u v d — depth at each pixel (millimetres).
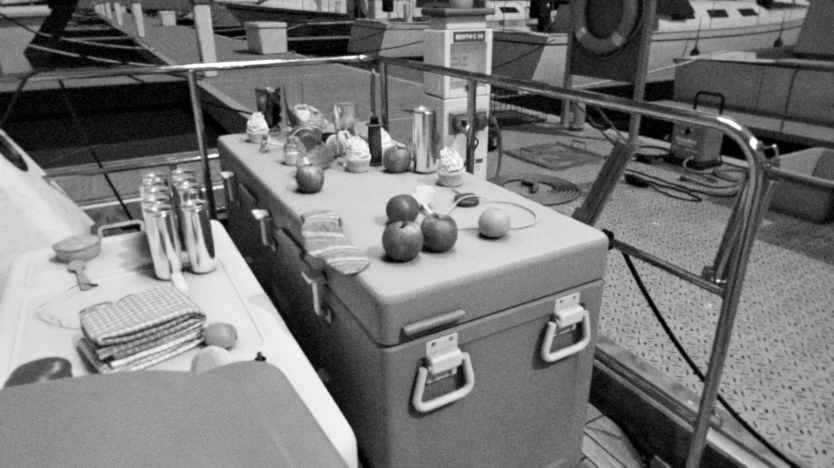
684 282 2079
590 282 1047
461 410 981
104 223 1642
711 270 1011
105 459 231
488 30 2563
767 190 929
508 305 946
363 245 987
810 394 1488
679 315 1868
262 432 293
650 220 2664
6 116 1513
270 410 314
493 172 3416
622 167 1291
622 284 2067
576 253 991
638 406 1513
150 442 246
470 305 902
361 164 1390
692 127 3419
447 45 2481
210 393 300
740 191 958
